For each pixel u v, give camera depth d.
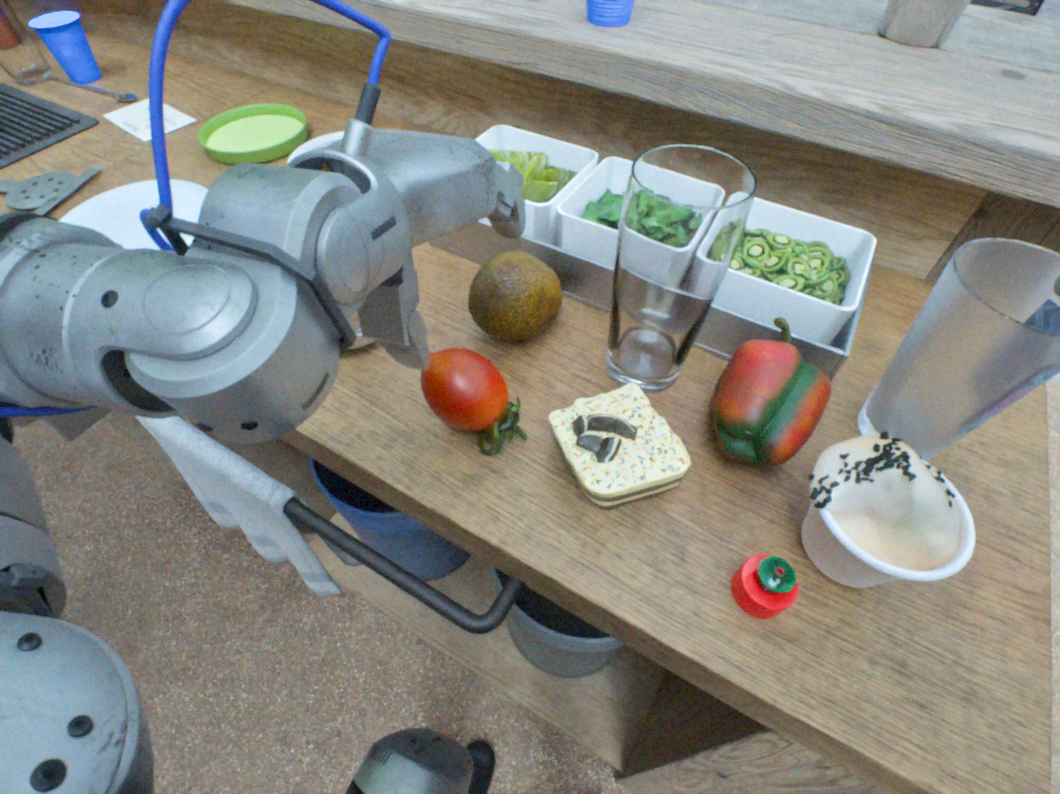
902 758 0.283
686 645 0.320
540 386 0.443
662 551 0.356
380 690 1.114
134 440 1.386
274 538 0.576
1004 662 0.312
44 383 0.177
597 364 0.458
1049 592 0.338
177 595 1.231
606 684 1.033
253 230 0.175
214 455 0.475
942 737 0.289
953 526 0.289
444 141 0.262
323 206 0.182
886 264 0.542
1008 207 0.455
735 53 0.478
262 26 0.754
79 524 1.337
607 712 1.003
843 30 0.521
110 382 0.169
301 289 0.176
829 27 0.525
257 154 0.648
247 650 1.159
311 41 0.728
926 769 0.280
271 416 0.178
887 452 0.303
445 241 0.545
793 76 0.447
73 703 0.117
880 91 0.432
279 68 0.794
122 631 1.180
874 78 0.448
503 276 0.413
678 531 0.365
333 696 1.106
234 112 0.714
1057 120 0.406
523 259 0.426
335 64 0.734
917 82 0.445
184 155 0.678
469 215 0.262
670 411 0.428
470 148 0.262
